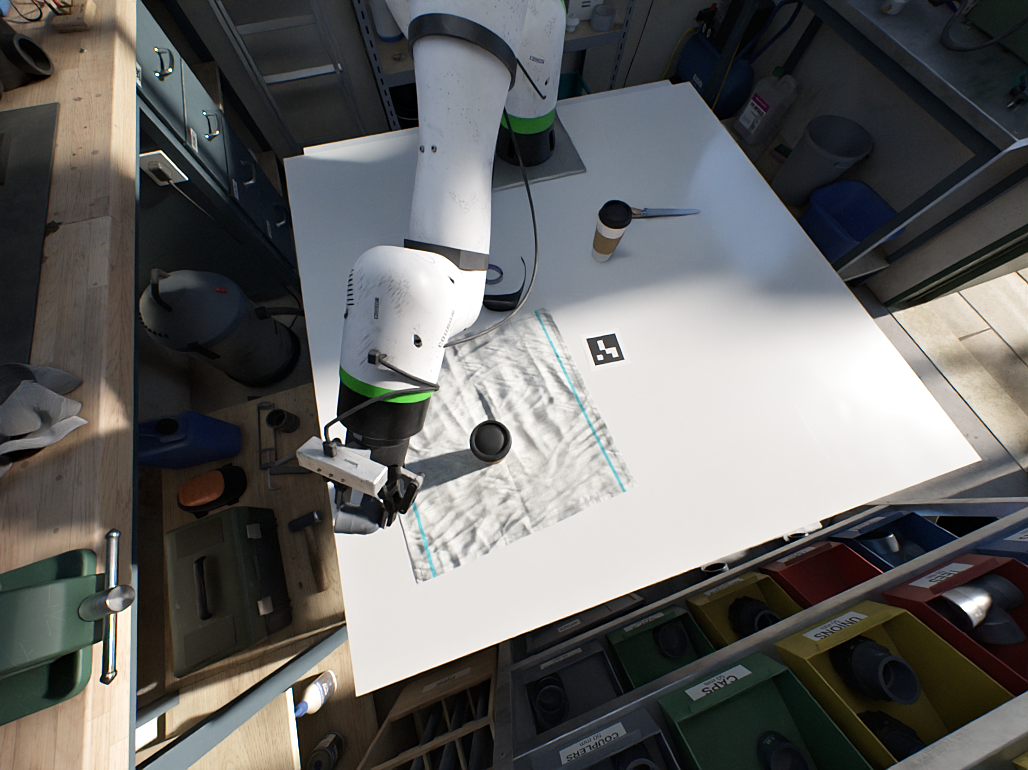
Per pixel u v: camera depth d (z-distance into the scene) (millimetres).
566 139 812
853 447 581
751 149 1759
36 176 618
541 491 546
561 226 735
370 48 1257
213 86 1304
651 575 509
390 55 1384
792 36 1659
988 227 1280
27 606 321
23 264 554
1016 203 1206
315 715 947
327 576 1063
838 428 592
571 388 607
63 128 667
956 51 985
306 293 665
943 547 648
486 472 555
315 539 1098
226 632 856
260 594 931
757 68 1848
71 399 483
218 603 878
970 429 1446
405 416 343
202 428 1040
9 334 511
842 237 1385
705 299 678
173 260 1214
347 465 326
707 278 695
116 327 541
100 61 738
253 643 859
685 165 805
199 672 975
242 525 963
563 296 674
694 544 525
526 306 665
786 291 688
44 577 396
